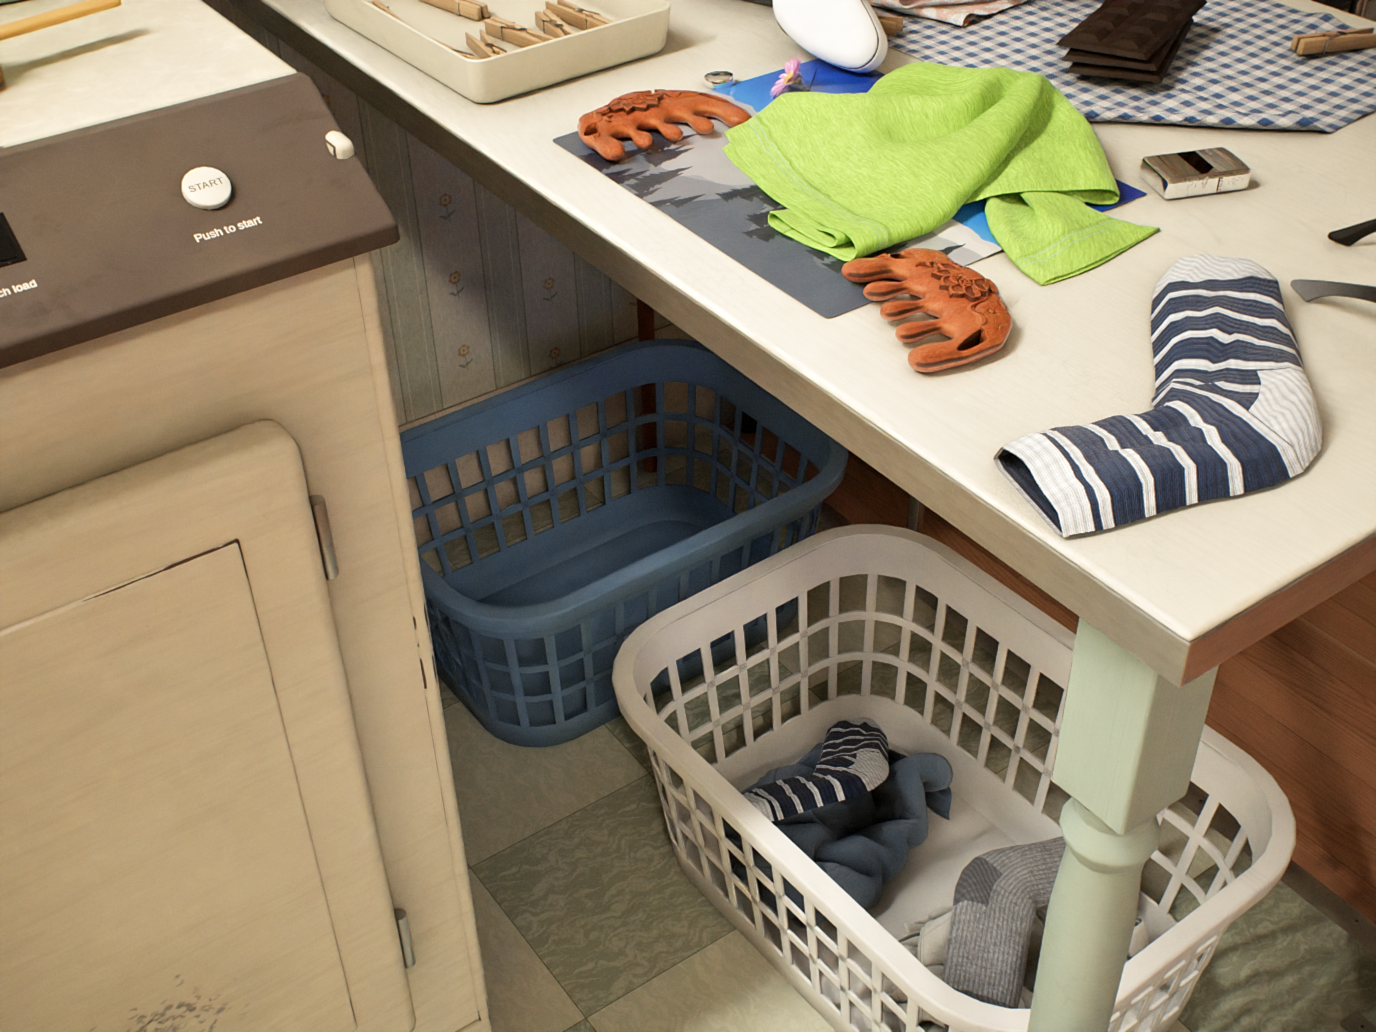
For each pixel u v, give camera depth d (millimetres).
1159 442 728
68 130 875
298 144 902
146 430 921
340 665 1041
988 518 729
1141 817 798
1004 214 925
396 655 1125
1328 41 1117
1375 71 1106
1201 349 786
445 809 1236
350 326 967
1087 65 1089
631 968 1580
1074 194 944
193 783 1011
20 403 867
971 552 2090
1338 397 786
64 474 904
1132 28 1096
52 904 993
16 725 912
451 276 1944
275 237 871
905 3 1199
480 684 1757
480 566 2019
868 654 1782
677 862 1669
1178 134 1031
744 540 1785
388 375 1001
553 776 1787
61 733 933
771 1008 1541
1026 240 904
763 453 2276
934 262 872
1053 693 1874
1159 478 706
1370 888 1643
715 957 1589
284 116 908
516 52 1072
